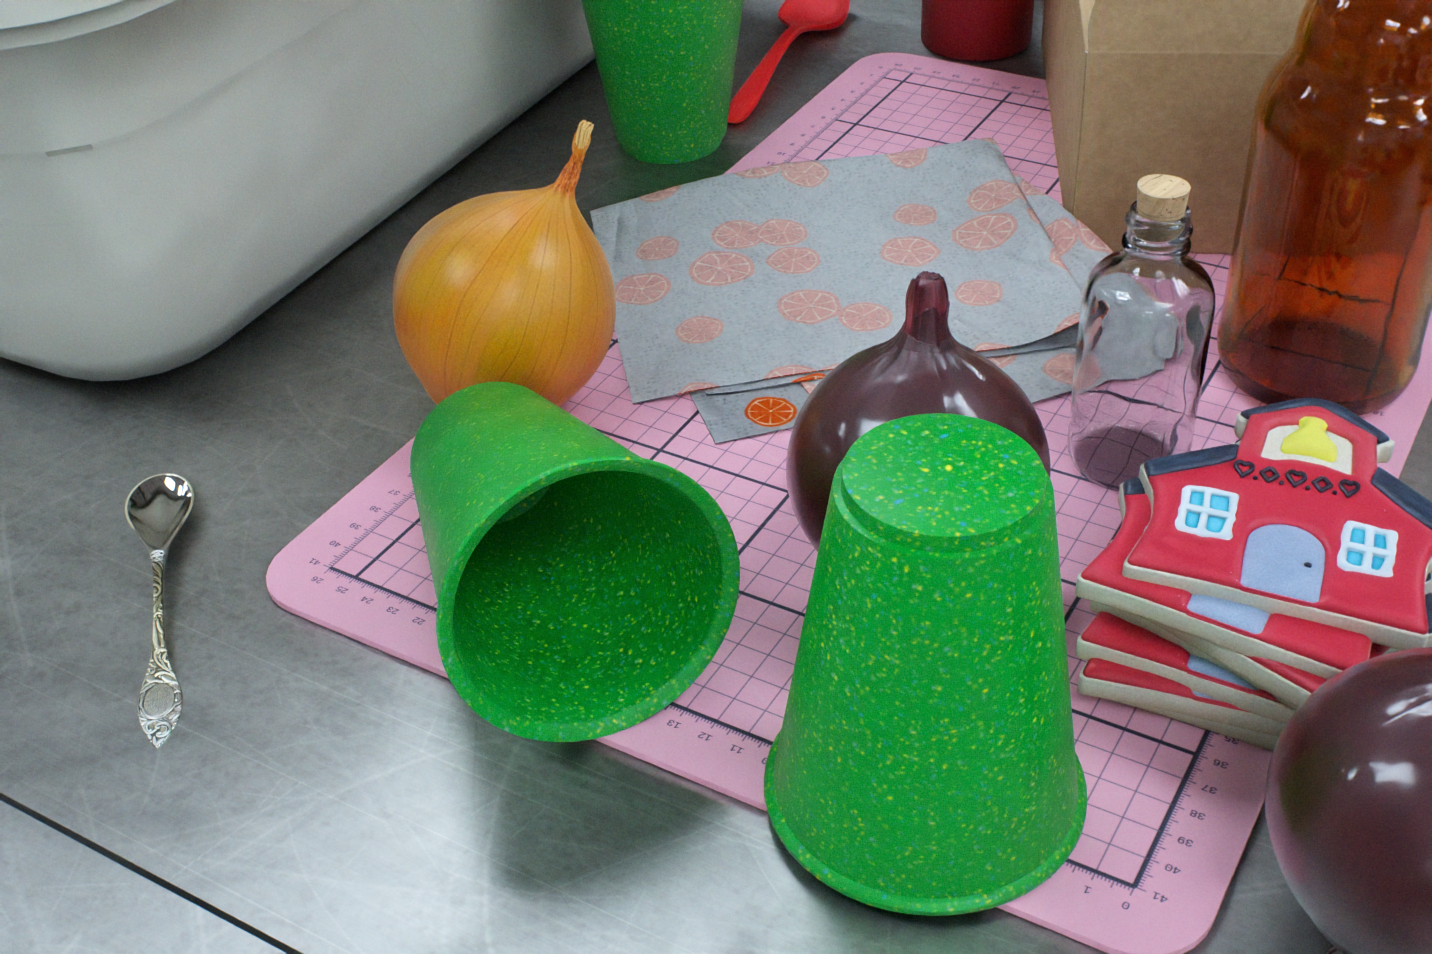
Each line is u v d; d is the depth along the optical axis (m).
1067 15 0.690
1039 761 0.400
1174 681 0.449
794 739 0.418
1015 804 0.401
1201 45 0.603
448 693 0.484
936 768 0.390
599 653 0.483
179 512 0.554
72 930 0.422
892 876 0.408
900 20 0.855
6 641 0.509
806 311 0.625
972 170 0.695
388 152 0.670
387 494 0.554
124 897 0.429
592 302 0.547
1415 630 0.416
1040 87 0.779
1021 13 0.802
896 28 0.848
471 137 0.726
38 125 0.517
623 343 0.619
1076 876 0.418
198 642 0.505
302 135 0.615
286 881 0.431
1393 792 0.354
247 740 0.472
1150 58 0.608
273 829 0.446
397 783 0.457
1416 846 0.350
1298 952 0.401
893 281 0.639
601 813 0.445
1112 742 0.453
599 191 0.723
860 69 0.803
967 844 0.401
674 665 0.468
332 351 0.631
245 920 0.422
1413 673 0.371
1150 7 0.600
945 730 0.385
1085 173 0.637
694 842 0.436
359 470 0.571
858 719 0.392
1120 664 0.455
